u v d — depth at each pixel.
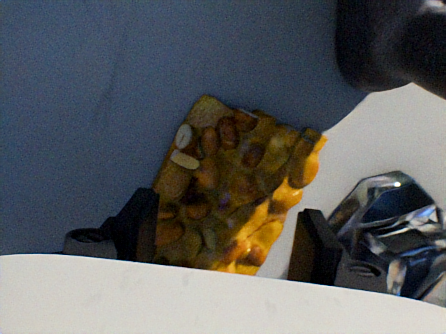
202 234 0.217
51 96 0.175
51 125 0.179
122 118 0.189
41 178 0.185
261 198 0.227
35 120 0.176
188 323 0.071
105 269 0.091
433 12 0.180
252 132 0.210
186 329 0.069
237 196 0.213
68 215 0.195
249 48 0.200
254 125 0.204
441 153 0.273
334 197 0.252
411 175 0.270
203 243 0.218
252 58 0.203
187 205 0.209
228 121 0.201
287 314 0.079
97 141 0.189
